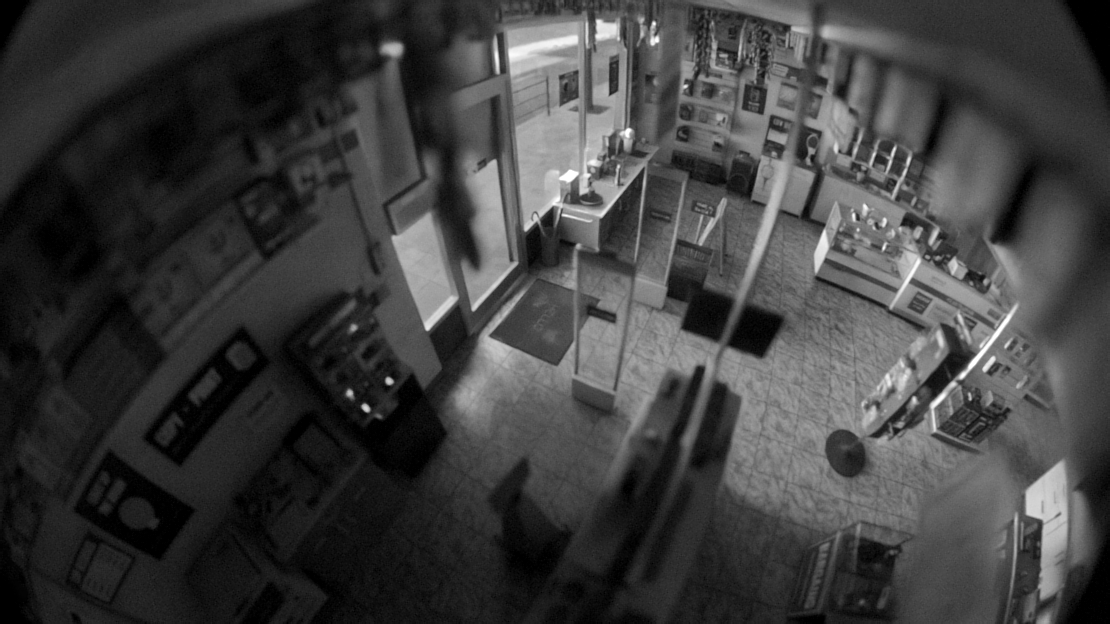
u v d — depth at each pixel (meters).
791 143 0.924
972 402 1.945
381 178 2.373
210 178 1.115
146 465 1.018
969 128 0.240
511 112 3.003
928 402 1.551
